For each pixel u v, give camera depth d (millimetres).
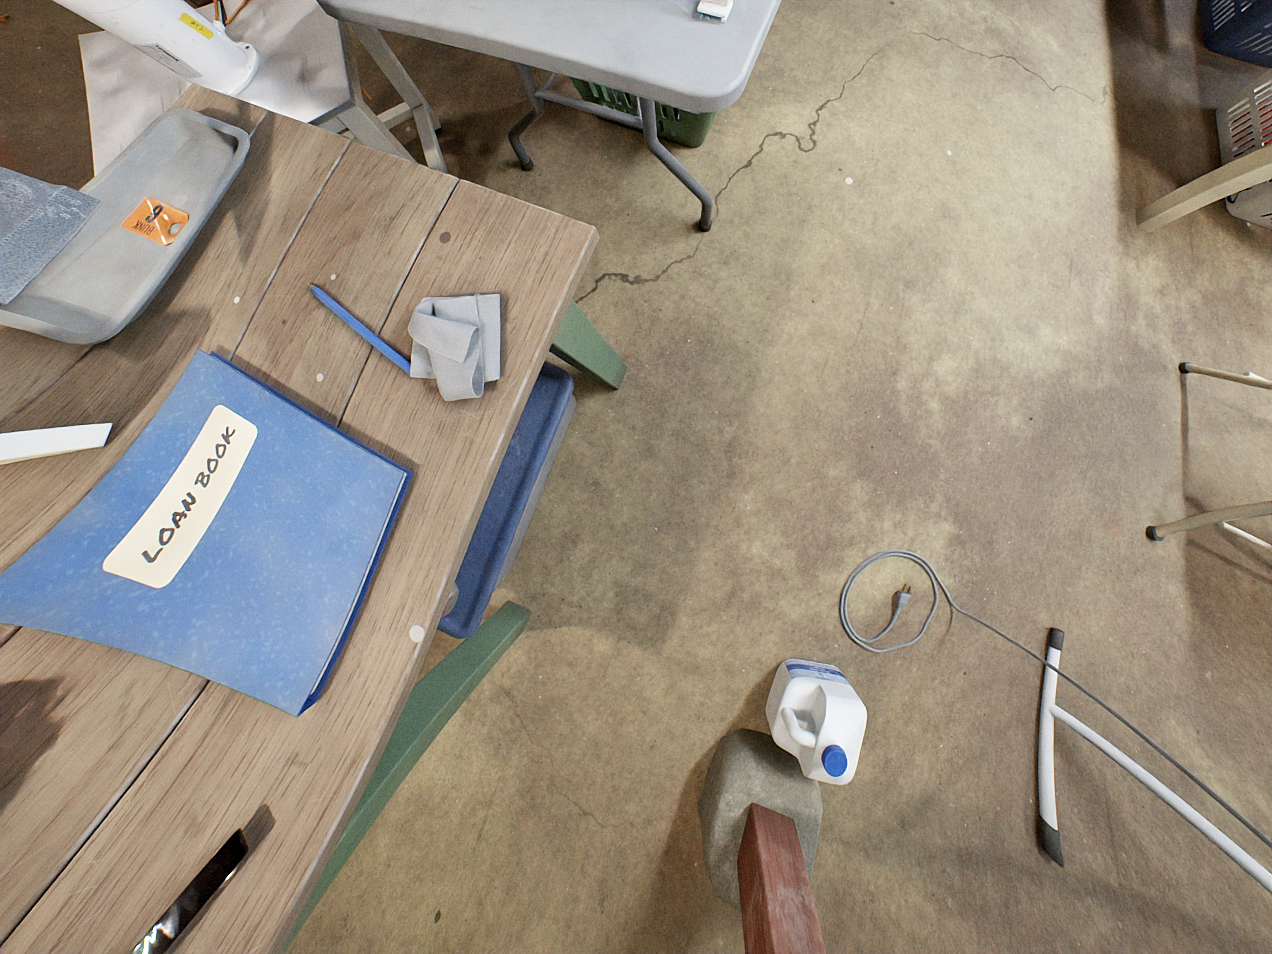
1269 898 847
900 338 1180
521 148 1203
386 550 337
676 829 819
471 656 687
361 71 1396
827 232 1262
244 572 310
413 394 378
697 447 1088
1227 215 1344
